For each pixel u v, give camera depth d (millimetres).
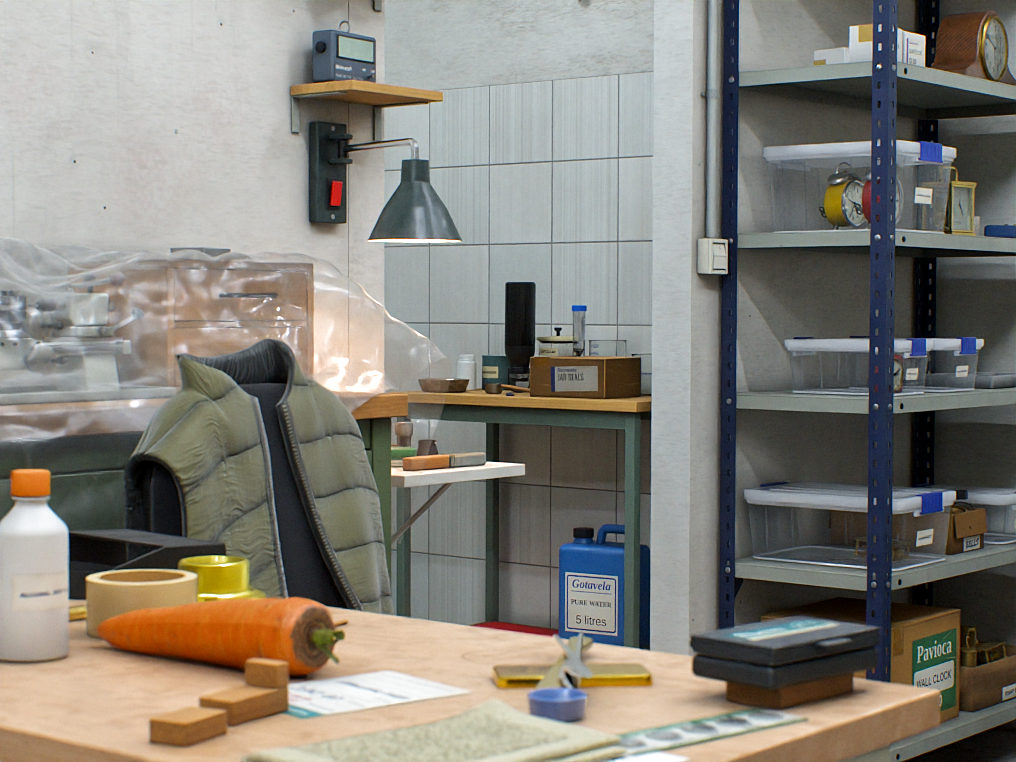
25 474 1561
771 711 1374
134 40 2947
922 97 4625
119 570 1832
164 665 1548
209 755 1239
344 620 1749
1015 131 4833
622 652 1614
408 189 3041
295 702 1401
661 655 1601
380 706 1389
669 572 4181
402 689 1449
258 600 1515
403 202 3030
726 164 4182
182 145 3026
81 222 2879
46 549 1556
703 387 4173
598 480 4785
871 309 3976
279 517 2266
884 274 3955
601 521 4783
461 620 5072
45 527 1558
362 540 2364
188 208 3039
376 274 3373
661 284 4174
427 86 5100
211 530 2140
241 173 3123
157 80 2984
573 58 4802
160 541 1917
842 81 4305
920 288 4900
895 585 4023
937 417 4985
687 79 4118
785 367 4431
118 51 2924
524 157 4901
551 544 4881
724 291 4194
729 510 4242
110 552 2027
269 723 1334
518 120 4910
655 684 1477
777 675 1371
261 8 3147
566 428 4842
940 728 4243
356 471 2398
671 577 4178
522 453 4931
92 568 1938
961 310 4936
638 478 4265
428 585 5142
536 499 4907
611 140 4733
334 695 1426
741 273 4277
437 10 5072
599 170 4758
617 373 4401
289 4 3195
